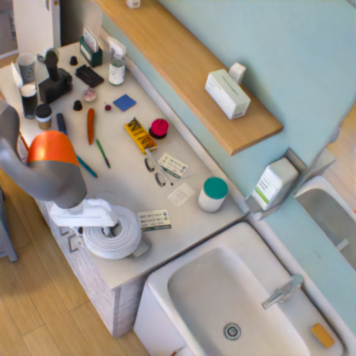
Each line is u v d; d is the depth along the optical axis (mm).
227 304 1441
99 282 1482
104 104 1648
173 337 1356
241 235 1449
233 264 1442
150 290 1297
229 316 1417
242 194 1449
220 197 1377
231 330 1386
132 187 1455
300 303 1340
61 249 2043
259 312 1416
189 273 1422
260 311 1411
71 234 1560
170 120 1653
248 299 1441
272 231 1406
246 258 1402
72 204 1060
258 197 1230
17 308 1939
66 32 2317
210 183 1401
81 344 1908
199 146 1548
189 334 1221
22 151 1850
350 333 1247
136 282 1354
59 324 1942
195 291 1442
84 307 2018
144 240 1345
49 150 965
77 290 2061
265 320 1402
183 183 1502
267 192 1181
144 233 1341
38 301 1984
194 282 1451
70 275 2098
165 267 1332
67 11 2174
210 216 1446
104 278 1254
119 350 1929
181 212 1435
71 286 2066
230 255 1427
